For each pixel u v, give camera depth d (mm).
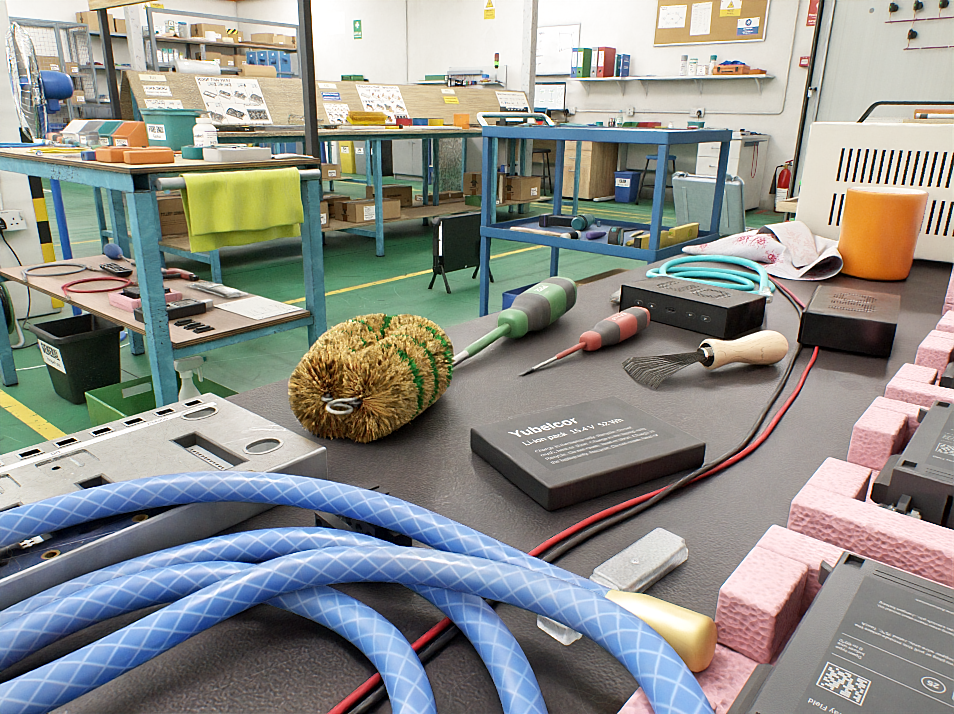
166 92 3998
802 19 6744
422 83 9796
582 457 345
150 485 279
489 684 225
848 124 872
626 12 7823
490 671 220
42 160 1763
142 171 1503
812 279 784
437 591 247
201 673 227
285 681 225
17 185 3077
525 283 4050
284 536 272
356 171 10774
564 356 518
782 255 812
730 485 348
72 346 2240
